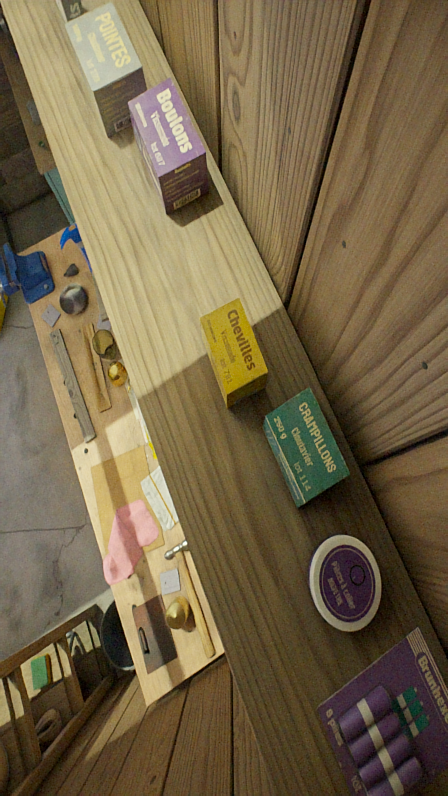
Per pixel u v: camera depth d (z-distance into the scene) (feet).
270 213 1.151
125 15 1.649
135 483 4.204
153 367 1.264
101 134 1.496
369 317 0.829
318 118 0.743
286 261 1.169
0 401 7.406
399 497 1.009
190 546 1.130
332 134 0.741
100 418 4.397
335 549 1.047
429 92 0.490
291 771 0.993
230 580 1.107
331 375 1.153
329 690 1.036
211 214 1.401
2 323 7.798
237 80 1.030
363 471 1.202
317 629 1.073
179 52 1.411
